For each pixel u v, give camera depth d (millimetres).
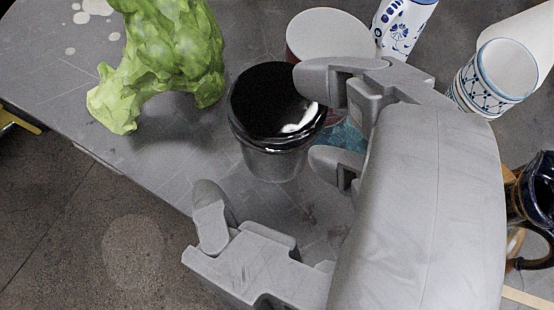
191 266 81
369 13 342
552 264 141
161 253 1119
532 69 227
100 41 285
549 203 139
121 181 1129
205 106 264
